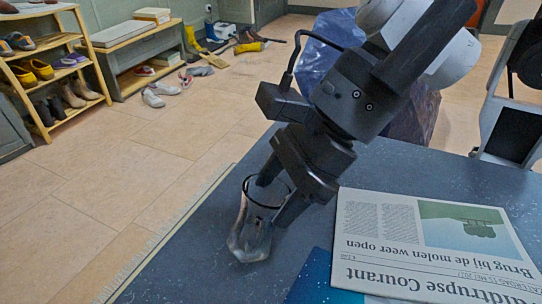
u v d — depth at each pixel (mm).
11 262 1396
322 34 1698
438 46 263
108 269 1350
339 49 377
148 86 2645
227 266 478
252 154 697
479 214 526
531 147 663
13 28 2085
